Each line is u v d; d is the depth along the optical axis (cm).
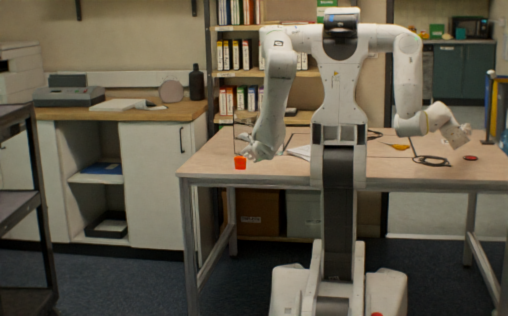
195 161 247.9
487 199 414.5
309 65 335.8
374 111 335.8
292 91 341.6
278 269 232.5
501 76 634.3
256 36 337.0
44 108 327.4
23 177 327.0
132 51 353.2
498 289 240.3
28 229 335.7
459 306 270.2
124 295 291.2
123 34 351.4
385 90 330.7
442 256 324.8
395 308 200.1
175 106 319.6
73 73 360.1
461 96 771.0
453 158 241.3
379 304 202.6
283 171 229.8
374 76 330.6
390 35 190.7
